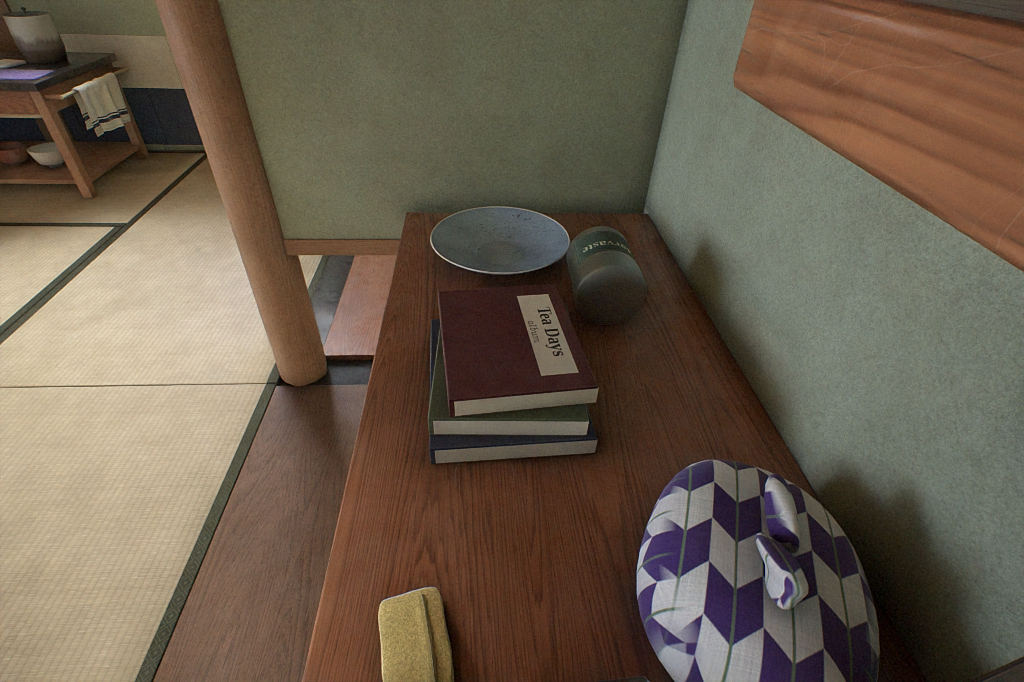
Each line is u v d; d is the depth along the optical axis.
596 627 0.473
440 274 0.932
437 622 0.455
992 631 0.392
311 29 0.927
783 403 0.655
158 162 2.650
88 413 1.332
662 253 1.018
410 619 0.457
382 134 1.050
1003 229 0.077
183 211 2.233
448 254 0.921
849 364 0.539
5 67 2.127
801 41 0.124
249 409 1.361
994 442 0.389
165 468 1.209
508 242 1.012
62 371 1.448
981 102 0.080
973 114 0.081
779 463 0.625
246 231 1.136
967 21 0.084
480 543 0.533
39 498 1.138
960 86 0.084
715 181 0.833
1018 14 0.086
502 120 1.045
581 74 0.999
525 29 0.945
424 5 0.913
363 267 1.924
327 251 1.205
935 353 0.438
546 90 1.014
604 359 0.764
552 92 1.017
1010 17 0.082
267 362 1.504
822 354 0.580
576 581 0.505
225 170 1.049
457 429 0.598
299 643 0.928
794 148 0.627
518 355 0.631
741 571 0.423
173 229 2.105
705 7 0.863
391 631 0.448
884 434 0.493
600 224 1.108
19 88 1.981
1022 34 0.075
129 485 1.171
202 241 2.037
